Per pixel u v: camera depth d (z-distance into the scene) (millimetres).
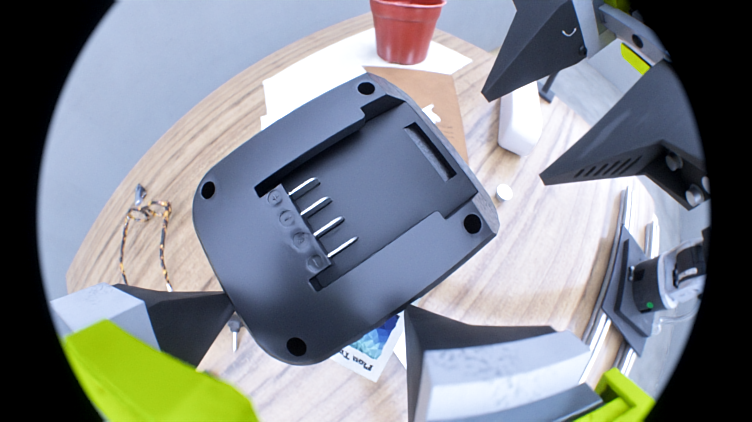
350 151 112
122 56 259
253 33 536
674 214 1266
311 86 445
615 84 2183
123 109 353
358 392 244
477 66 491
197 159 380
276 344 82
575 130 422
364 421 227
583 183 362
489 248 315
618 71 1976
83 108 237
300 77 461
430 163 113
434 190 111
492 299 287
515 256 309
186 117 435
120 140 394
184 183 360
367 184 109
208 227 88
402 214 108
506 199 328
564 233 321
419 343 52
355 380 250
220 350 256
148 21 256
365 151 112
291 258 88
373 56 492
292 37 651
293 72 471
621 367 196
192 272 297
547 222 329
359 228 106
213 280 295
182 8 304
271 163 94
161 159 388
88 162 321
